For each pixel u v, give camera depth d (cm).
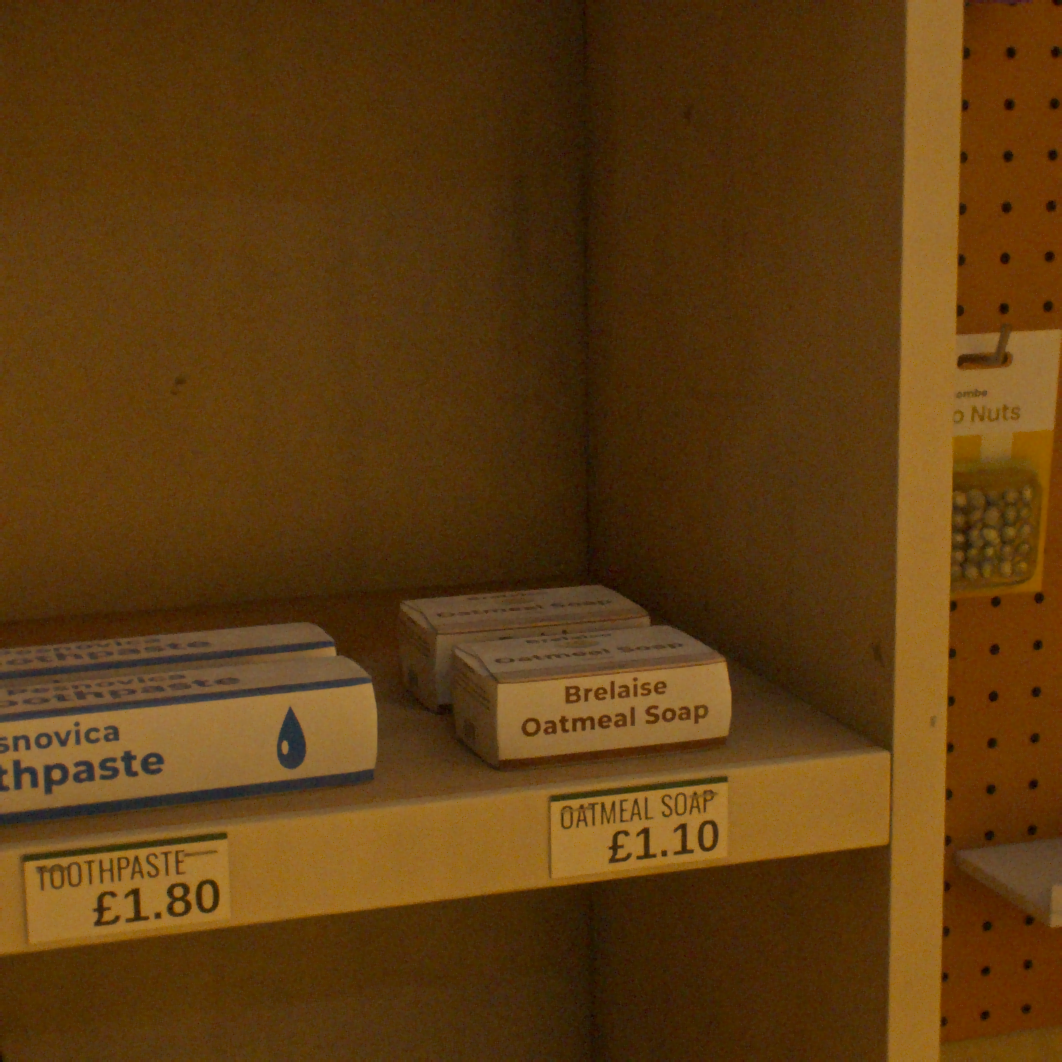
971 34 112.6
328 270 107.2
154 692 77.7
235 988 112.2
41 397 104.1
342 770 79.2
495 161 108.7
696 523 99.4
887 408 81.2
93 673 81.3
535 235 110.0
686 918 104.1
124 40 102.4
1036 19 113.5
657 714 82.2
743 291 92.7
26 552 105.1
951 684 118.9
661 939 107.5
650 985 109.4
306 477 108.6
